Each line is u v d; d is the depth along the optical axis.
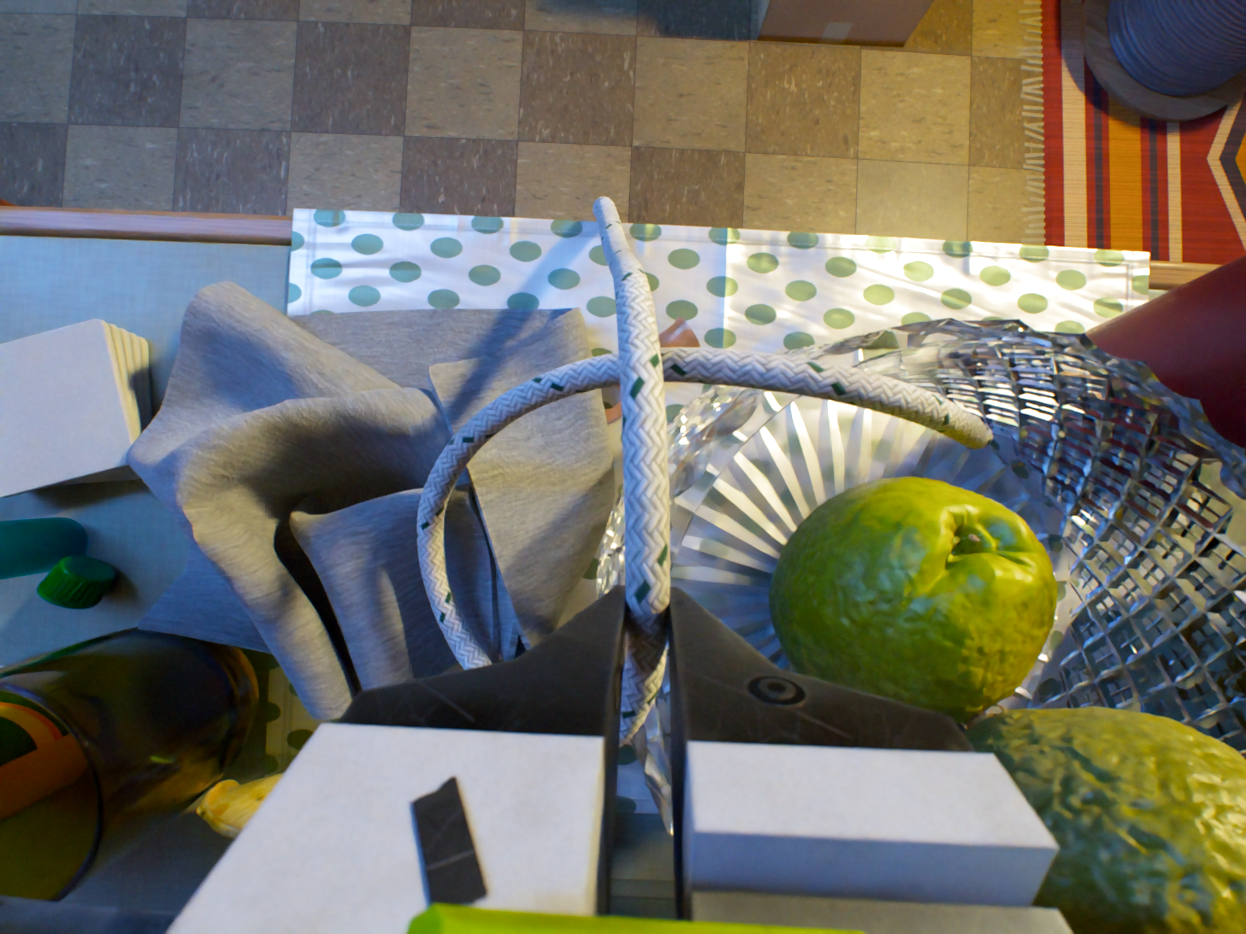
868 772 0.059
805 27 0.977
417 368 0.235
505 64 1.007
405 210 1.002
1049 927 0.052
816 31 0.985
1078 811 0.112
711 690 0.076
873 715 0.070
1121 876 0.103
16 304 0.238
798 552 0.177
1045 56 1.014
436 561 0.199
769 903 0.055
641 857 0.238
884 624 0.145
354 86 1.003
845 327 0.240
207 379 0.219
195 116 1.000
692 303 0.240
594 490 0.217
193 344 0.213
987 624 0.135
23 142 0.996
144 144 0.998
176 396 0.221
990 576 0.135
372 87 1.004
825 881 0.054
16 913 0.058
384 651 0.203
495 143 1.005
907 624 0.142
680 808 0.071
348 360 0.221
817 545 0.167
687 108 1.009
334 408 0.185
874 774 0.059
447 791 0.056
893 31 0.978
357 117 1.003
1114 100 1.012
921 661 0.142
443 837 0.052
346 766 0.060
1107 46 1.001
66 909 0.059
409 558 0.209
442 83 1.005
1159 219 1.010
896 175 1.011
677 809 0.077
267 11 1.003
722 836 0.053
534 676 0.079
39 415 0.222
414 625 0.214
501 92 1.006
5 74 0.997
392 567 0.205
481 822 0.054
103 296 0.239
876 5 0.925
